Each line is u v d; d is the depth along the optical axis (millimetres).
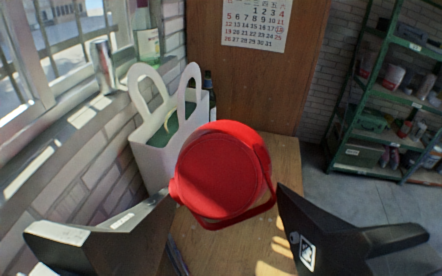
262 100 898
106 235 53
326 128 1951
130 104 531
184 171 94
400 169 1705
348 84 1635
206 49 796
